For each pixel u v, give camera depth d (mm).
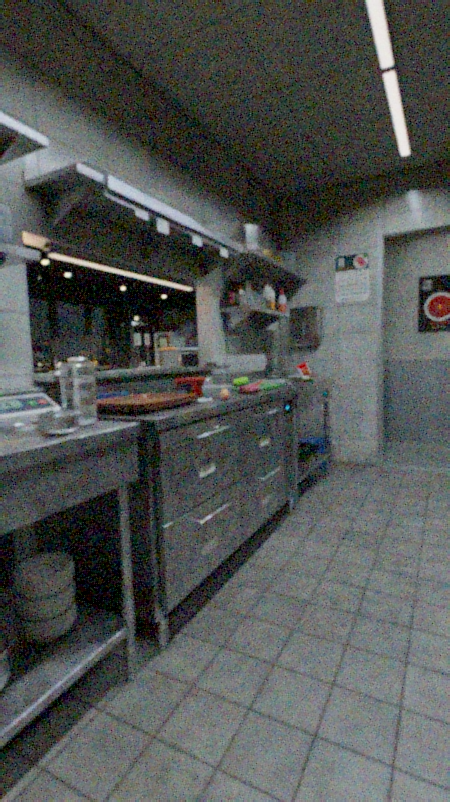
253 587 1883
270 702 1253
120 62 2110
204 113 2624
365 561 2091
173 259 2547
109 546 1524
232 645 1507
